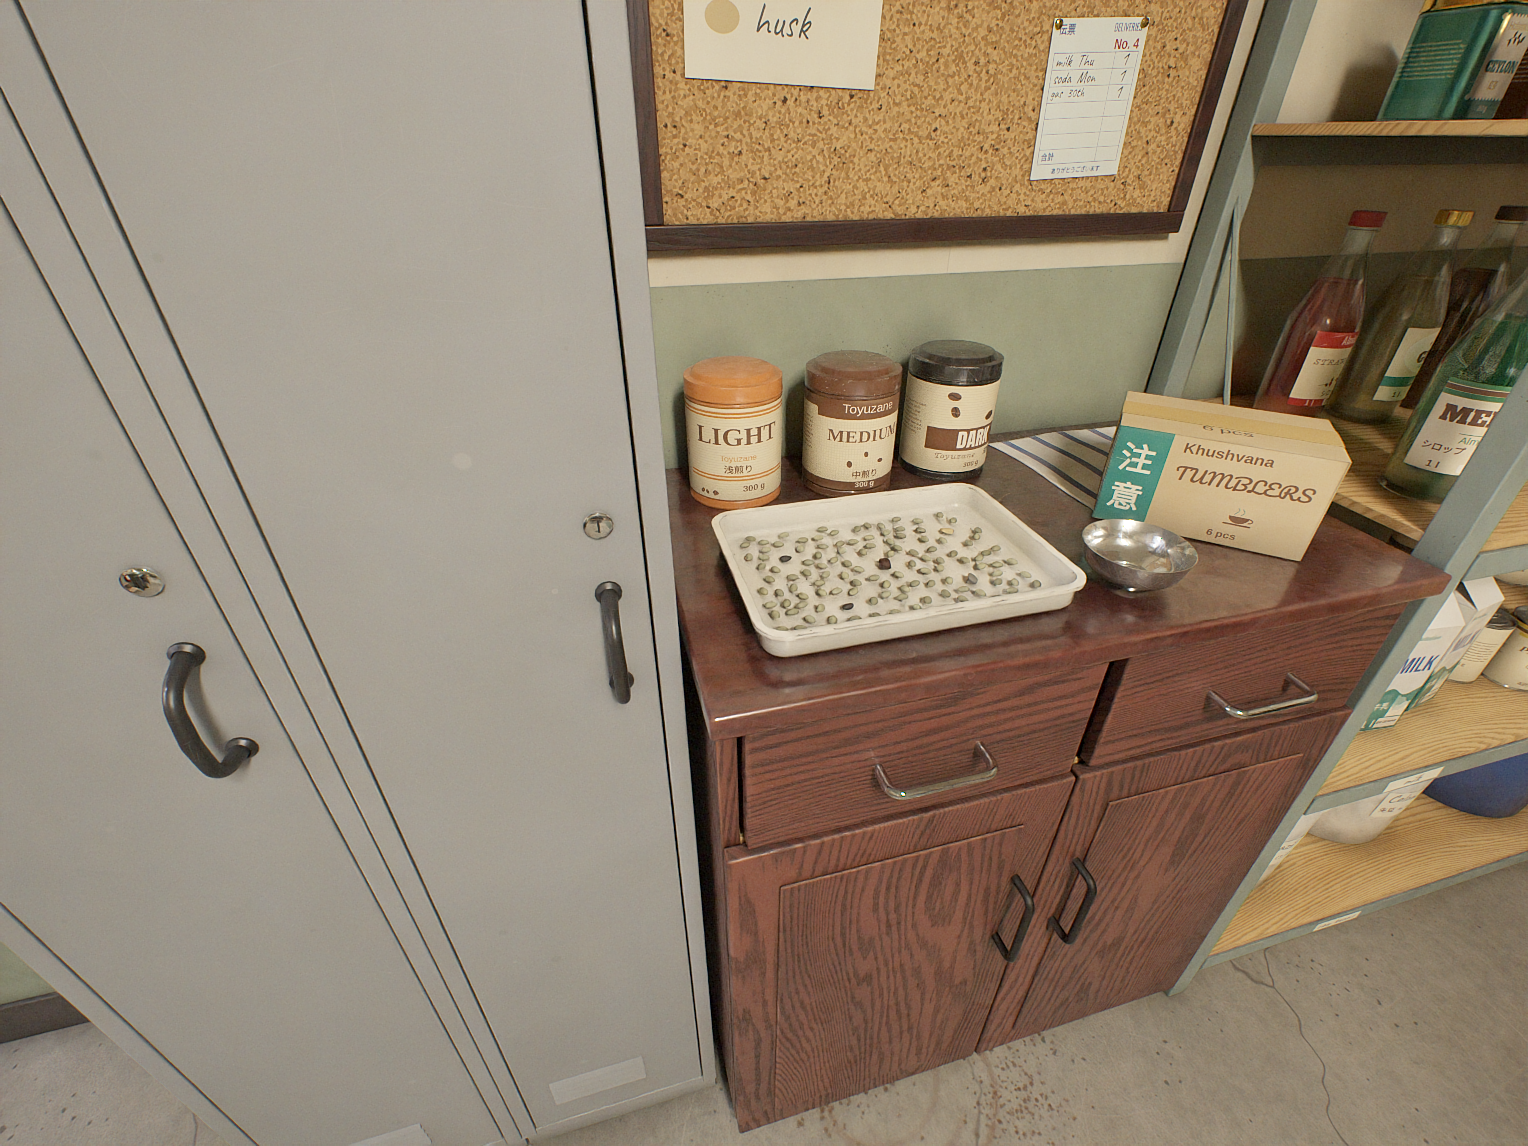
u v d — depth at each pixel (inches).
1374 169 36.91
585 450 17.92
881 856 26.34
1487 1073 42.06
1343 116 34.81
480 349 15.96
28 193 12.54
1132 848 31.42
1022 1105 40.59
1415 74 29.47
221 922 23.21
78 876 20.69
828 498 31.85
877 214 30.60
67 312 13.59
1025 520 30.09
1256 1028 44.14
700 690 21.01
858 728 22.09
